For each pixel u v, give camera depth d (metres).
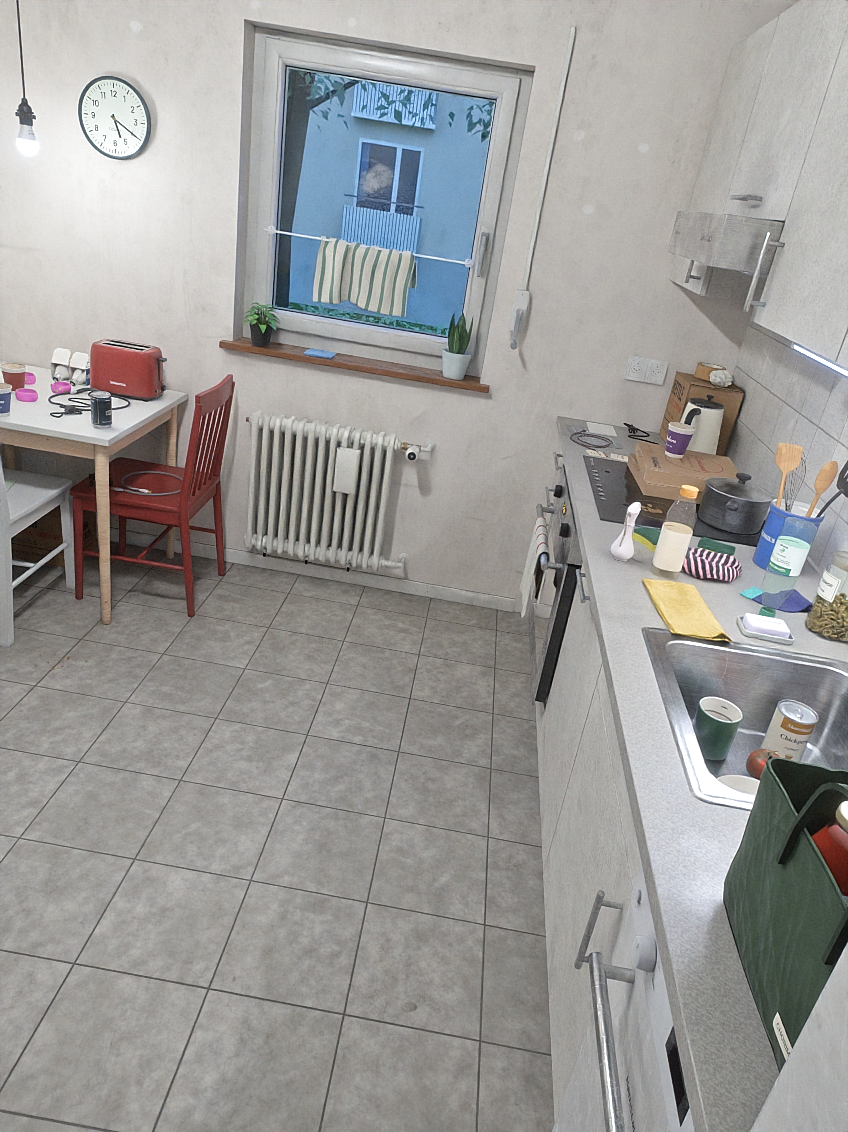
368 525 3.279
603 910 1.354
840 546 1.942
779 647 1.617
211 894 1.951
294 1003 1.731
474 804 2.373
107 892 1.915
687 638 1.588
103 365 2.996
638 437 3.021
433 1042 1.698
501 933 1.972
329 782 2.367
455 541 3.417
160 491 3.007
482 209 2.963
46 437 2.669
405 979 1.821
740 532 2.177
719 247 1.833
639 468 2.478
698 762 1.223
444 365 3.108
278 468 3.258
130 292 3.117
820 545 2.048
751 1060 0.798
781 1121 0.535
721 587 1.849
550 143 2.750
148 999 1.693
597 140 2.747
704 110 2.681
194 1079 1.563
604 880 1.381
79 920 1.837
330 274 3.067
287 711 2.644
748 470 2.663
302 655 2.961
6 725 2.389
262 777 2.345
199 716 2.555
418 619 3.336
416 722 2.693
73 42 2.785
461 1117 1.571
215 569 3.473
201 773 2.323
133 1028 1.634
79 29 2.767
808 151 1.730
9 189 3.006
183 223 2.992
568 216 2.852
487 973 1.866
